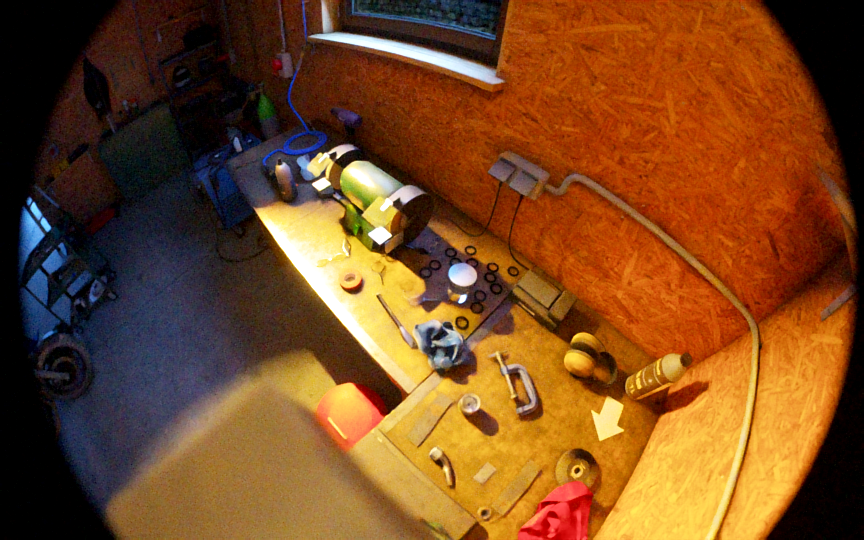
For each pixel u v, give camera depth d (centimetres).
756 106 29.0
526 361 81.7
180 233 208.3
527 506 57.7
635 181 60.9
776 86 22.9
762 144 31.8
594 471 61.4
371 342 81.5
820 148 19.9
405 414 70.6
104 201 211.4
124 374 128.4
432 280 95.6
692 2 26.5
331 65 117.3
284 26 122.5
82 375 106.3
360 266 96.5
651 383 66.0
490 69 75.1
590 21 44.8
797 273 34.4
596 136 62.1
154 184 243.4
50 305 93.9
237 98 222.2
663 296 70.4
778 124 26.6
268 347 162.5
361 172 88.8
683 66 37.0
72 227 172.2
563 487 57.9
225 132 202.0
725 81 31.7
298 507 8.7
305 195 115.2
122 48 131.2
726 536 18.9
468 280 83.2
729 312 54.6
